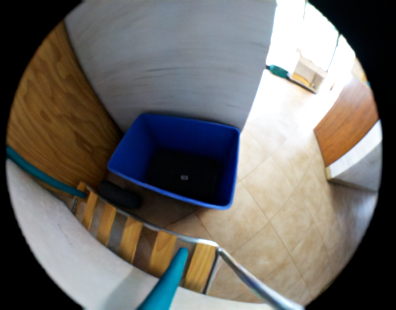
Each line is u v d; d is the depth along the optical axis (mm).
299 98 1210
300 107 1067
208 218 549
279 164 677
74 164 410
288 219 479
